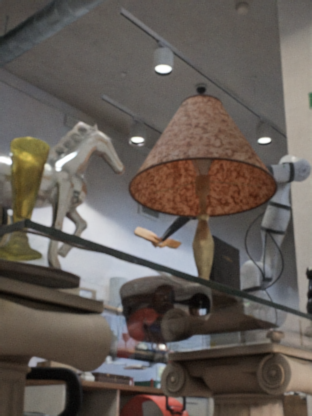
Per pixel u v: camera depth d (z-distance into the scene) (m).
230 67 4.976
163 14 4.365
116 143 5.990
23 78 5.182
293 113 3.487
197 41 4.656
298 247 3.191
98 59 4.901
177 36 4.602
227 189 1.487
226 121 1.330
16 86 5.100
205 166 1.363
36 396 4.190
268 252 2.164
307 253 3.144
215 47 4.724
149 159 1.285
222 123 1.312
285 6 3.788
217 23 4.450
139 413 4.341
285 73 3.620
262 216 7.984
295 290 8.253
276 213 2.118
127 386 4.442
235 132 1.309
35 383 4.235
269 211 2.136
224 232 7.176
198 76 5.109
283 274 8.091
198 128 1.284
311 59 3.519
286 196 2.158
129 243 5.779
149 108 5.622
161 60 3.978
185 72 5.056
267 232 2.132
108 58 4.886
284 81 3.606
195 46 4.716
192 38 4.622
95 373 4.336
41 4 4.285
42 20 3.885
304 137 3.382
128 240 5.778
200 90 5.205
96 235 5.449
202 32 4.552
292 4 3.753
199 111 1.339
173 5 4.272
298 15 3.692
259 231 7.857
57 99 5.479
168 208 1.494
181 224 1.810
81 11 3.749
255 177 1.415
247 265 2.151
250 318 1.421
